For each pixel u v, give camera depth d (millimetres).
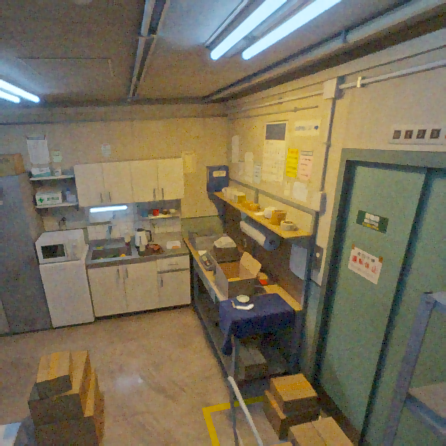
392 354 1534
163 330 3214
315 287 2031
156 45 1261
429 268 1297
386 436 1023
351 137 1580
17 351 2986
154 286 3389
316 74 1763
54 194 3104
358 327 1719
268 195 2551
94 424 1925
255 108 2649
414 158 1244
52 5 850
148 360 2792
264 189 2638
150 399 2377
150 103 3172
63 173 3237
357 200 1627
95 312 3353
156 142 3321
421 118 1214
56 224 3410
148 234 3669
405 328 1443
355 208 1647
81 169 2982
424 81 1192
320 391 2161
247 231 2666
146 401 2361
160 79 2039
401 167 1354
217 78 2103
